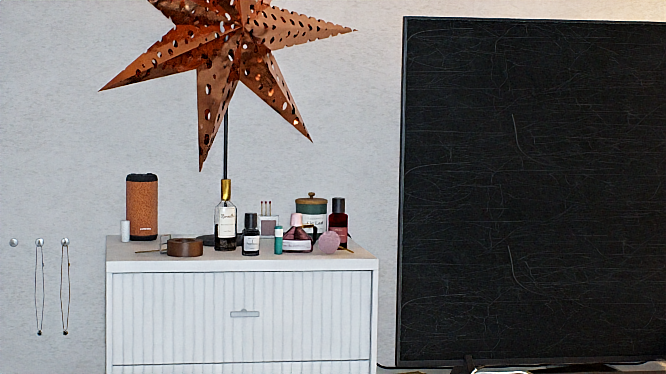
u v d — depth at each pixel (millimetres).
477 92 3099
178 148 3289
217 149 3306
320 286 2942
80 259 3275
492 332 3163
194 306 2900
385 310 3419
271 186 3338
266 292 2922
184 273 2889
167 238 3217
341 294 2954
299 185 3350
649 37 3157
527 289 3167
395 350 3143
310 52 3321
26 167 3232
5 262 3245
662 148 3190
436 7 3364
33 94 3217
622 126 3167
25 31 3200
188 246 2915
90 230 3273
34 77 3214
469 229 3128
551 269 3172
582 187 3165
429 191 3103
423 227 3109
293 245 3004
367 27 3339
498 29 3093
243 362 2937
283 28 3110
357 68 3345
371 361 2965
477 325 3155
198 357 2911
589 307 3198
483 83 3099
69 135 3241
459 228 3124
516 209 3143
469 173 3115
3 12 3187
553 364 3434
